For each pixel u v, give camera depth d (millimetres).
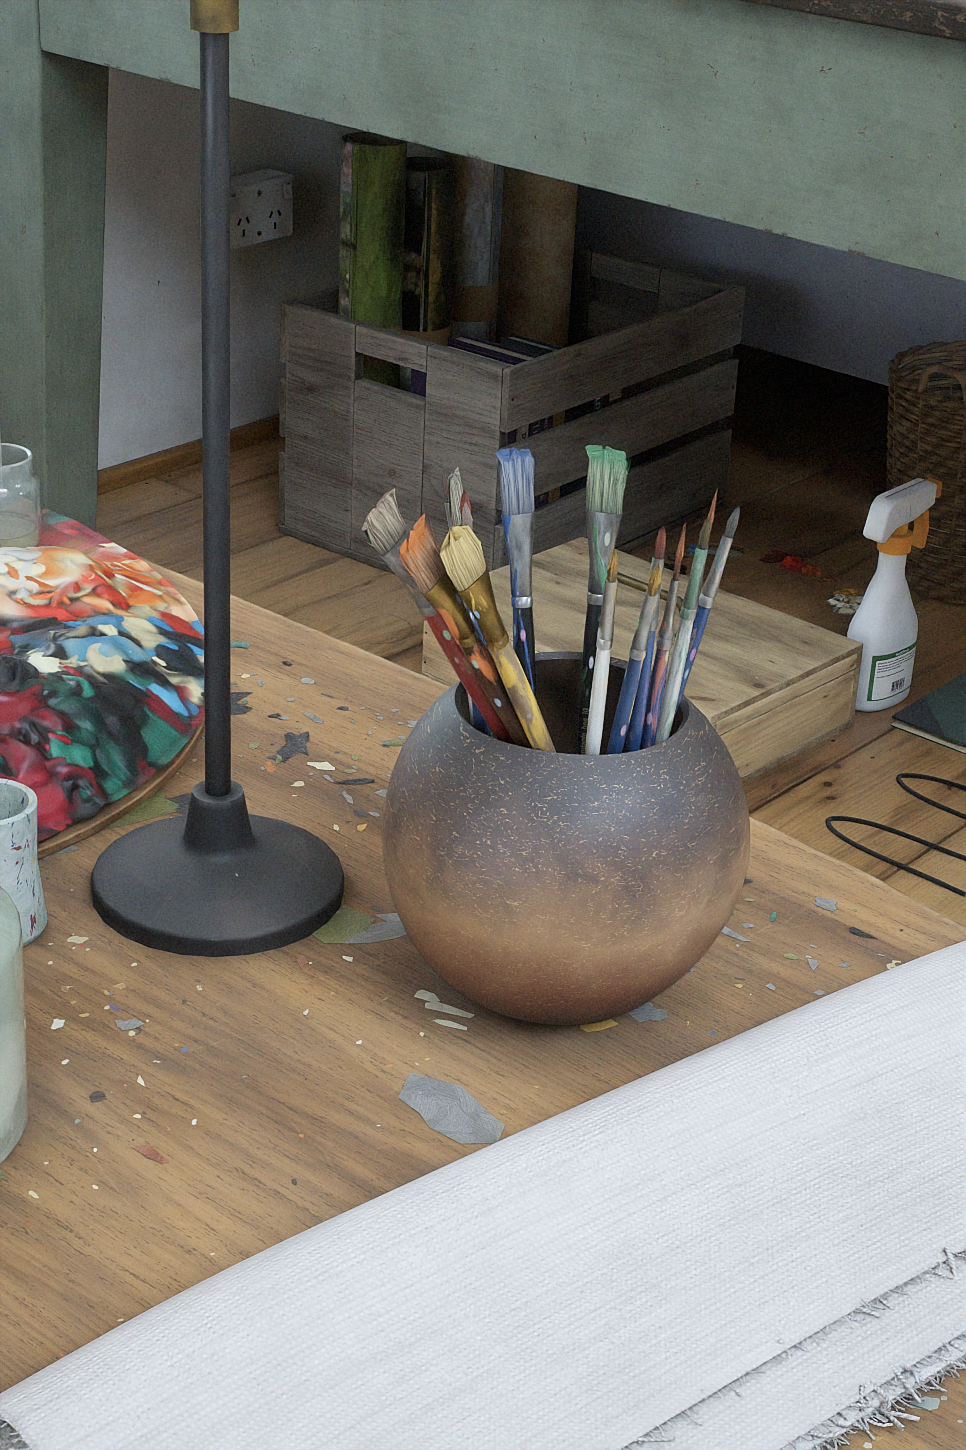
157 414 2881
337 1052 859
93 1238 761
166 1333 692
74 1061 847
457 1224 744
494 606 757
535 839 809
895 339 2891
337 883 948
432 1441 678
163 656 1107
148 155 2737
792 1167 798
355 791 1035
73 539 1258
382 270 2586
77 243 2486
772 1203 781
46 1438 658
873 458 3058
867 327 2912
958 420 2537
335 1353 702
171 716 1062
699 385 2748
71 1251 755
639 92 1903
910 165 1764
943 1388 717
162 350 2853
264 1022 874
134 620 1134
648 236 3086
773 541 2789
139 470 2864
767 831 1020
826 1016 854
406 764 848
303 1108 828
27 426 2563
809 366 3386
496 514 2528
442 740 834
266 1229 769
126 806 1006
